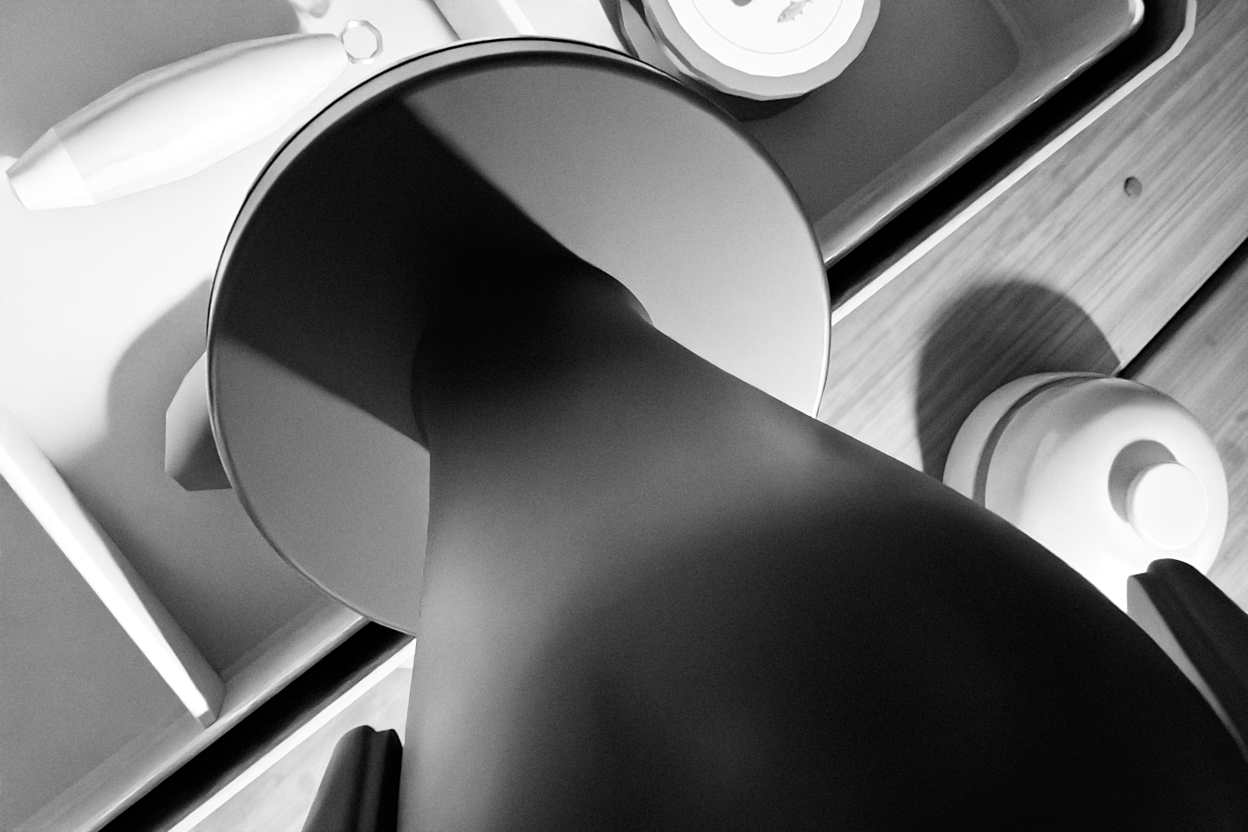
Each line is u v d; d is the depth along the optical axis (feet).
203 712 0.700
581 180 0.344
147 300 0.805
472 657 0.176
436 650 0.194
